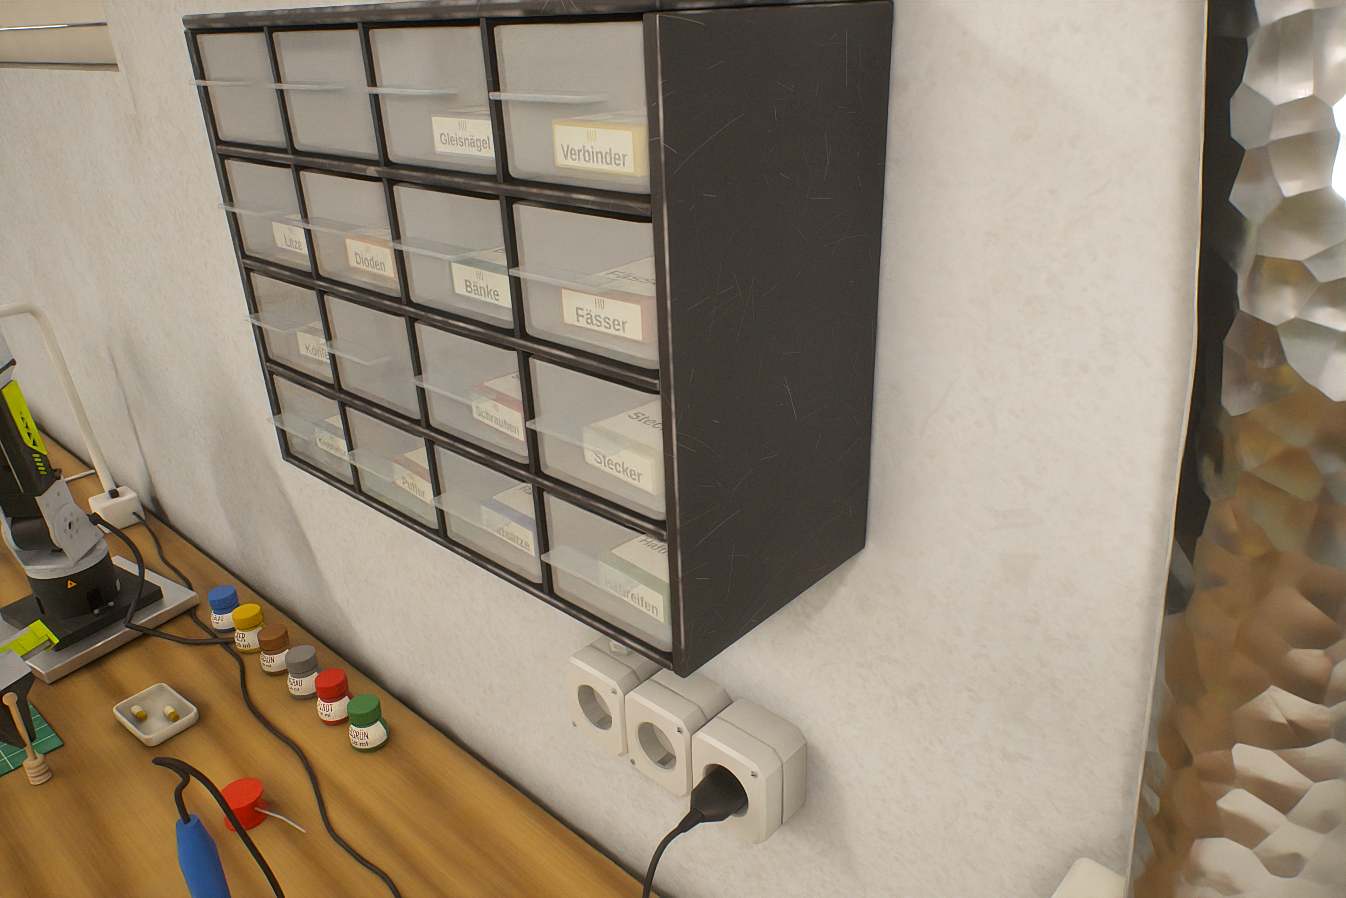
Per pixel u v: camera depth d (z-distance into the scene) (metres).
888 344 0.515
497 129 0.424
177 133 1.037
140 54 1.033
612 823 0.895
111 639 1.214
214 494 1.356
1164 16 0.378
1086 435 0.457
